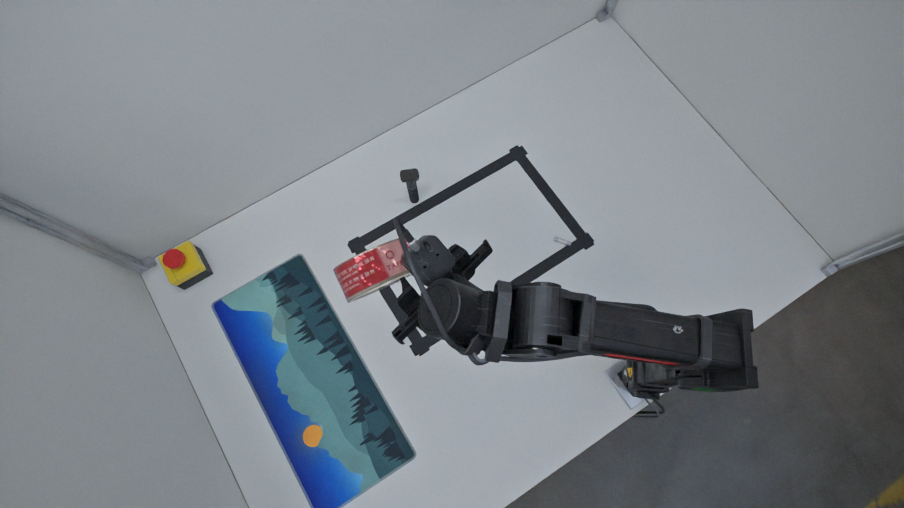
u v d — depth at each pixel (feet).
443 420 3.109
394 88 3.348
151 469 2.323
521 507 5.075
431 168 3.636
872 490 5.116
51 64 1.985
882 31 2.435
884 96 2.583
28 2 1.765
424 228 3.495
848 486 5.128
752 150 3.522
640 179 3.606
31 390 1.919
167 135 2.609
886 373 5.469
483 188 3.587
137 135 2.503
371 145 3.694
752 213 3.525
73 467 1.896
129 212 2.929
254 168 3.231
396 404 3.139
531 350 1.589
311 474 3.013
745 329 1.741
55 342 2.203
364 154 3.671
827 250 3.417
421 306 1.674
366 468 3.022
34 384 1.951
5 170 2.259
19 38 1.844
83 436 2.037
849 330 5.612
